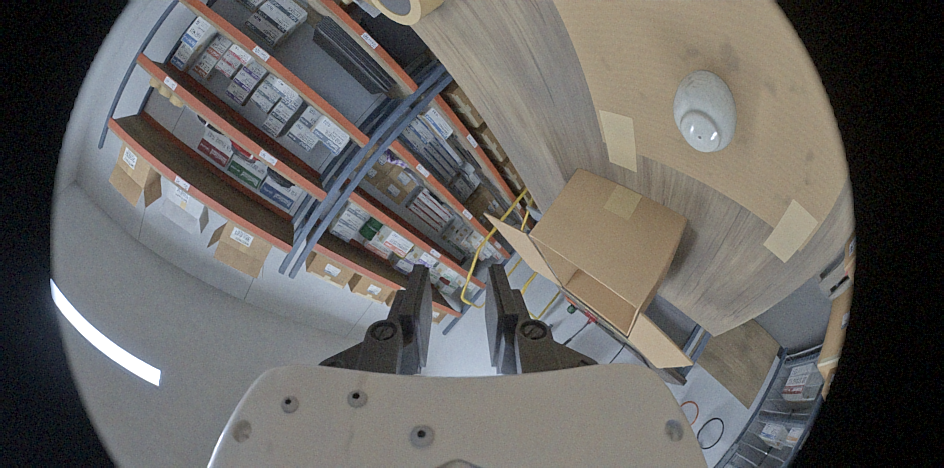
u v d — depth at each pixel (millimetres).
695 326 1293
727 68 72
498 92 389
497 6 206
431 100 1403
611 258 318
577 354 71
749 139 95
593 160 361
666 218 283
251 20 726
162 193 938
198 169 1022
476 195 2478
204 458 457
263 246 1336
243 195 1363
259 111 1217
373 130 1725
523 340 73
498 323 85
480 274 2850
